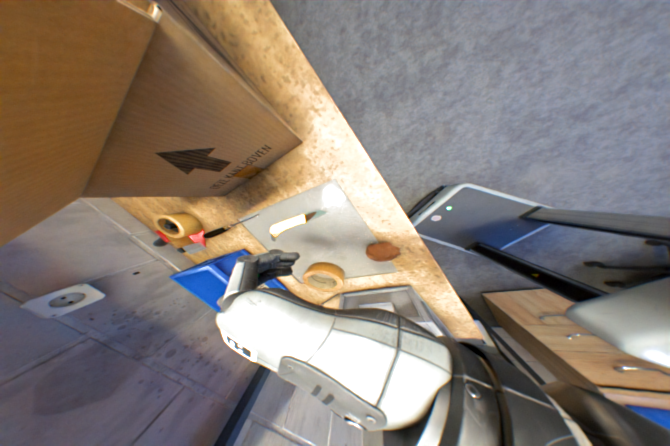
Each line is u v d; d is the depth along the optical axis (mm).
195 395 382
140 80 93
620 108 645
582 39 585
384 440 51
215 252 474
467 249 859
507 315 1033
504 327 1269
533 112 706
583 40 585
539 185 834
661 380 599
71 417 262
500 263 666
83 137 94
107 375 308
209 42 127
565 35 589
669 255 805
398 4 642
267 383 518
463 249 875
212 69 102
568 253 971
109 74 74
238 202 351
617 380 634
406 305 306
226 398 423
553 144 743
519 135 755
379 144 910
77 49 55
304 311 66
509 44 628
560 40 596
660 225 400
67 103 68
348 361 50
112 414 290
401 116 822
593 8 549
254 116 156
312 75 207
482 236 813
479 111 745
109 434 279
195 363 413
